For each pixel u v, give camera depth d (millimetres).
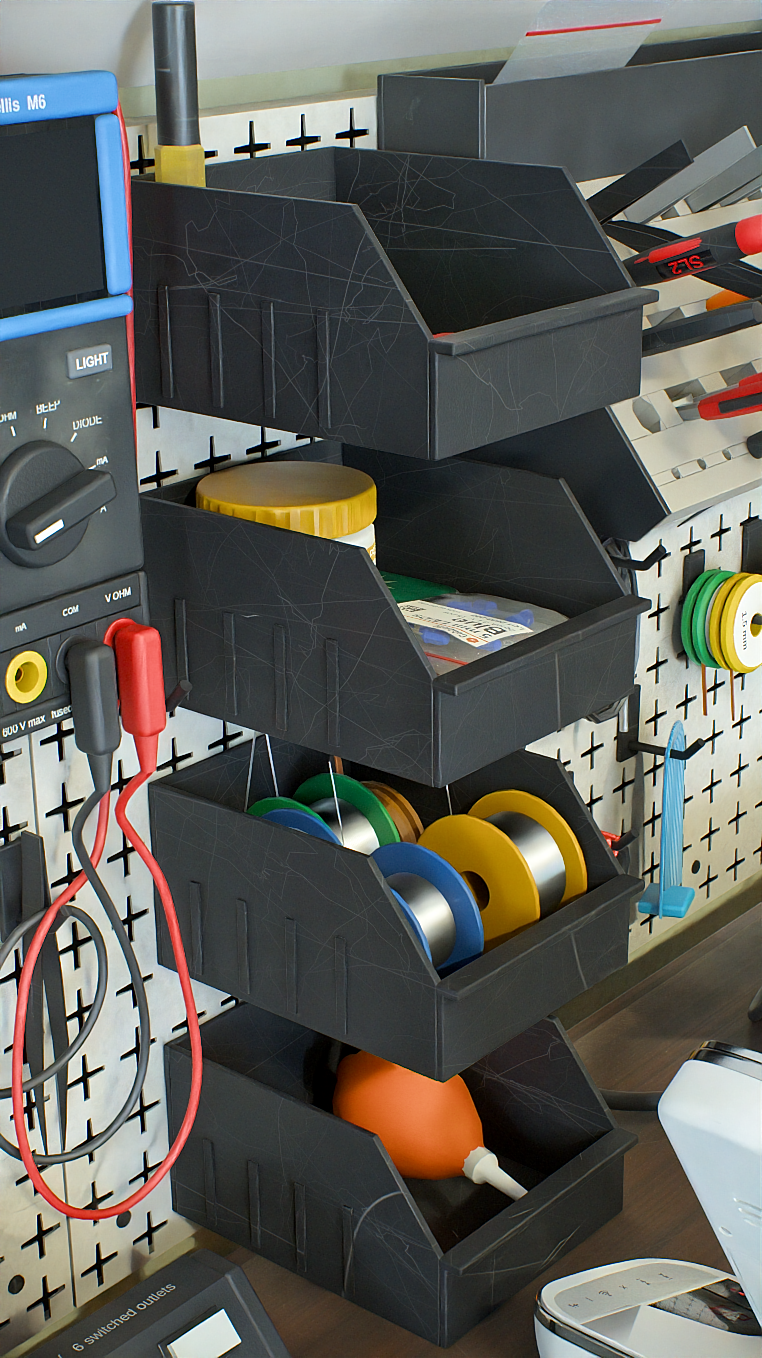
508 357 644
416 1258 730
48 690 650
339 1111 822
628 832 934
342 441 650
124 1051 773
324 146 756
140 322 692
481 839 750
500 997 713
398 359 627
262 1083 761
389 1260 739
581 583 737
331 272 635
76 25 661
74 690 651
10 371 616
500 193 714
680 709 1022
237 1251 788
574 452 756
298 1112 748
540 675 692
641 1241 790
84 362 633
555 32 750
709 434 774
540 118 770
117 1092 775
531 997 728
